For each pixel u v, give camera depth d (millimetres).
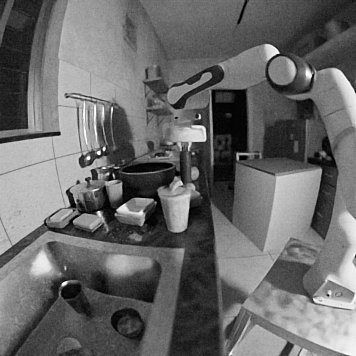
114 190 580
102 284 391
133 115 1372
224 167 5033
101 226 479
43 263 336
